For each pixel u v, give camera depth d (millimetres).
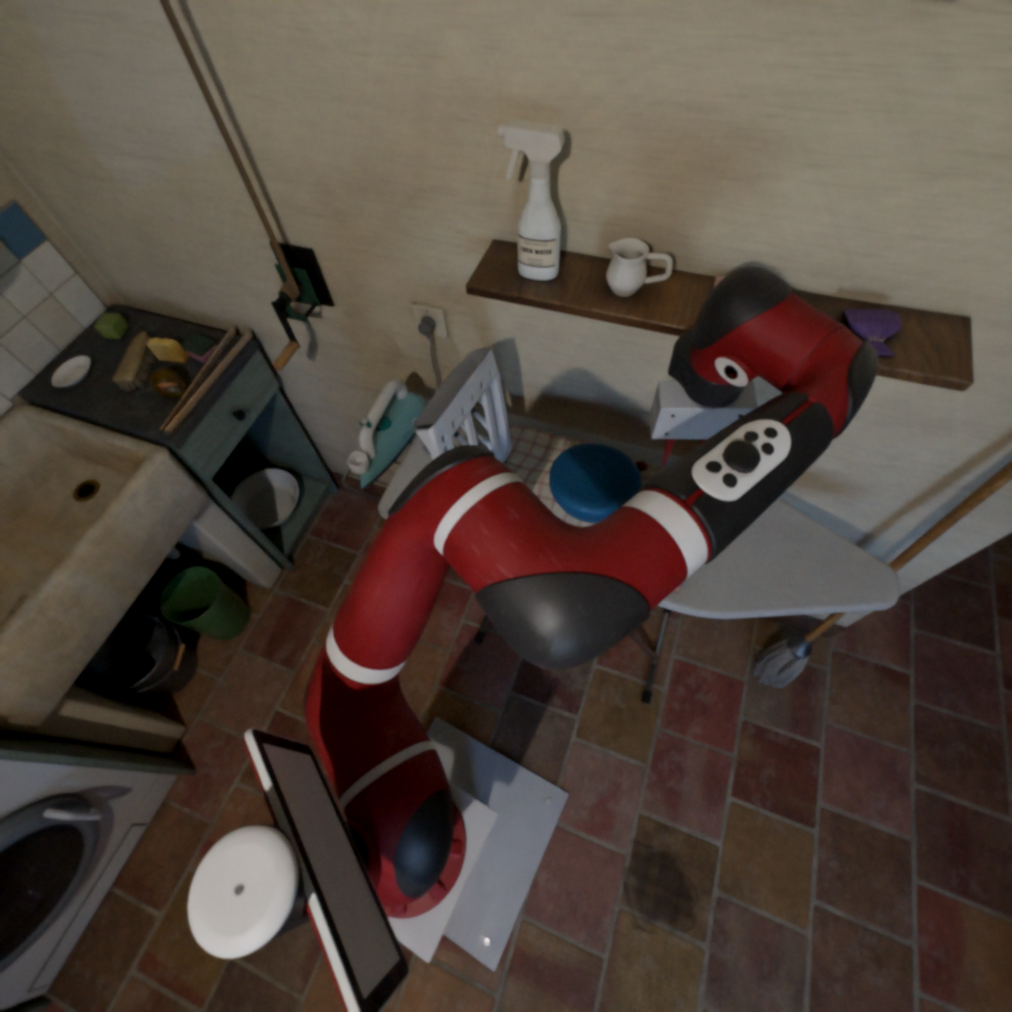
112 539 1326
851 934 1478
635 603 426
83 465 1639
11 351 1477
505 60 778
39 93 1149
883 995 1416
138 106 1081
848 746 1704
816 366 533
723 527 454
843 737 1717
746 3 643
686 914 1522
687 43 691
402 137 929
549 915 1542
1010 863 1535
